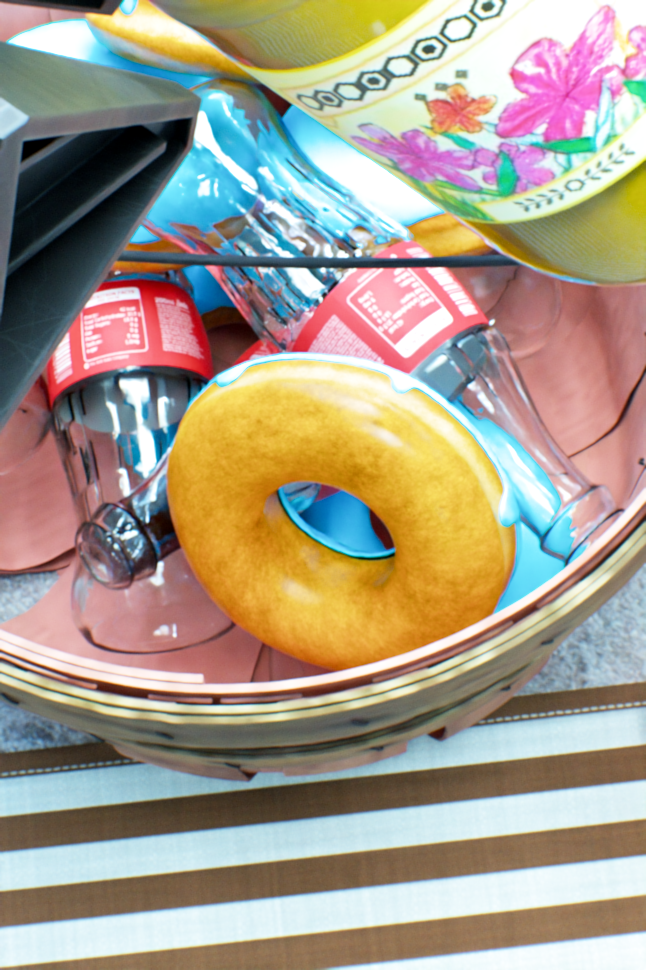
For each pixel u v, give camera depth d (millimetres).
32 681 620
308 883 783
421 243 725
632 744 799
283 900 781
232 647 801
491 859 785
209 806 795
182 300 769
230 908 781
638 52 445
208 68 711
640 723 802
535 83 440
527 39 433
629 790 793
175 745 709
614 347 811
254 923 778
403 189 720
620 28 440
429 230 721
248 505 656
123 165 364
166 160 380
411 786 796
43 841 792
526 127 448
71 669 621
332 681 617
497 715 805
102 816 794
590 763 797
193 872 786
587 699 806
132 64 778
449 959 772
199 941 776
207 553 666
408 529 634
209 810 794
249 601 669
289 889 783
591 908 777
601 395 826
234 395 643
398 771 798
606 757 798
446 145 453
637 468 770
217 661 802
